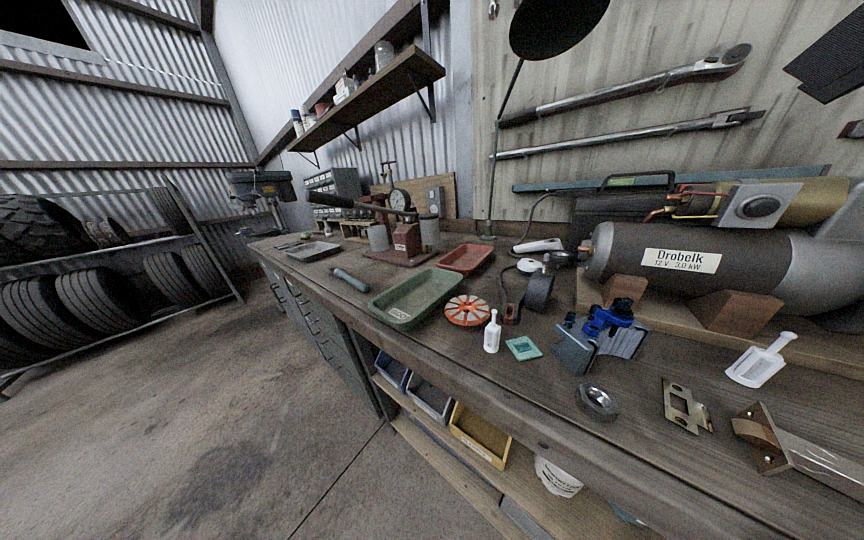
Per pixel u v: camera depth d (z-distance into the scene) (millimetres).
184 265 2138
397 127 1033
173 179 2182
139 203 2017
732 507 110
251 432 932
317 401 1070
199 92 2198
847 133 286
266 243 1249
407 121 982
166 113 2043
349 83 838
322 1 977
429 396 585
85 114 1662
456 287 401
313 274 595
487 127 646
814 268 167
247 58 1792
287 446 865
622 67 412
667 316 246
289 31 1238
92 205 1788
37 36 1419
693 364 198
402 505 661
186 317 2126
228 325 1889
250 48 1667
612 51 411
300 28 1168
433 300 326
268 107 1916
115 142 1823
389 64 605
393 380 590
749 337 196
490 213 710
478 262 462
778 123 322
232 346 1578
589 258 308
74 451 883
